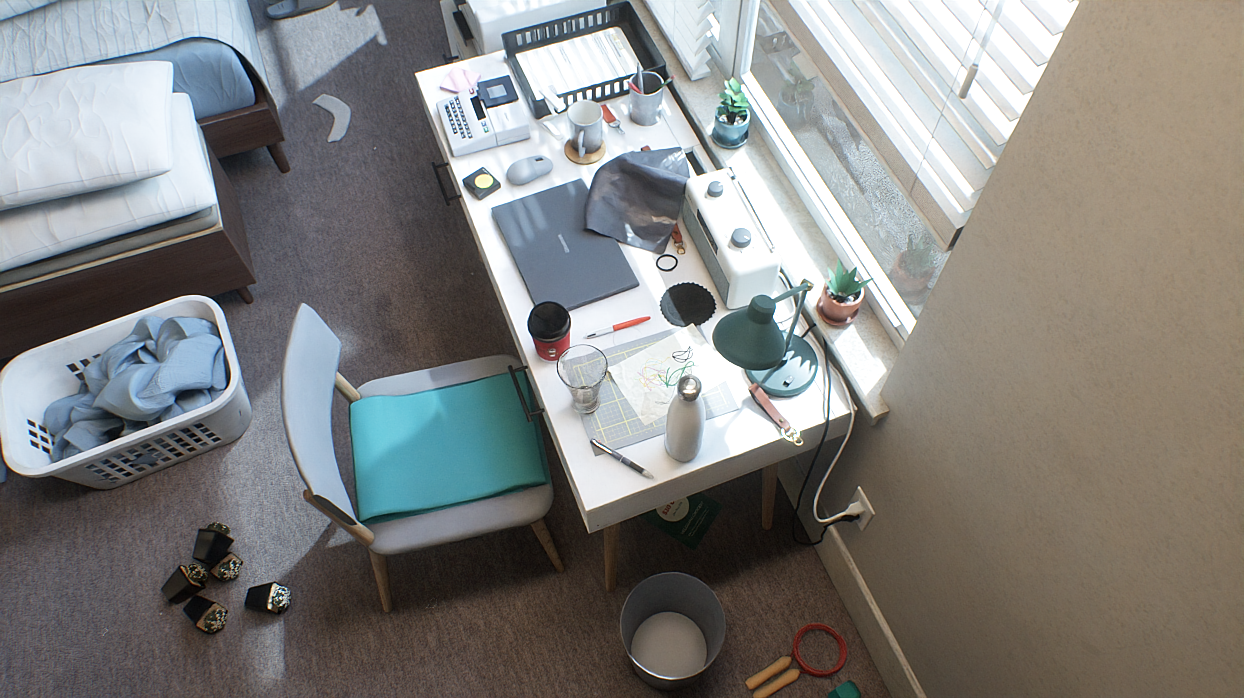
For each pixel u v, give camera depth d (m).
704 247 1.862
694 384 1.480
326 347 1.862
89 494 2.437
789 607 2.284
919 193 1.354
